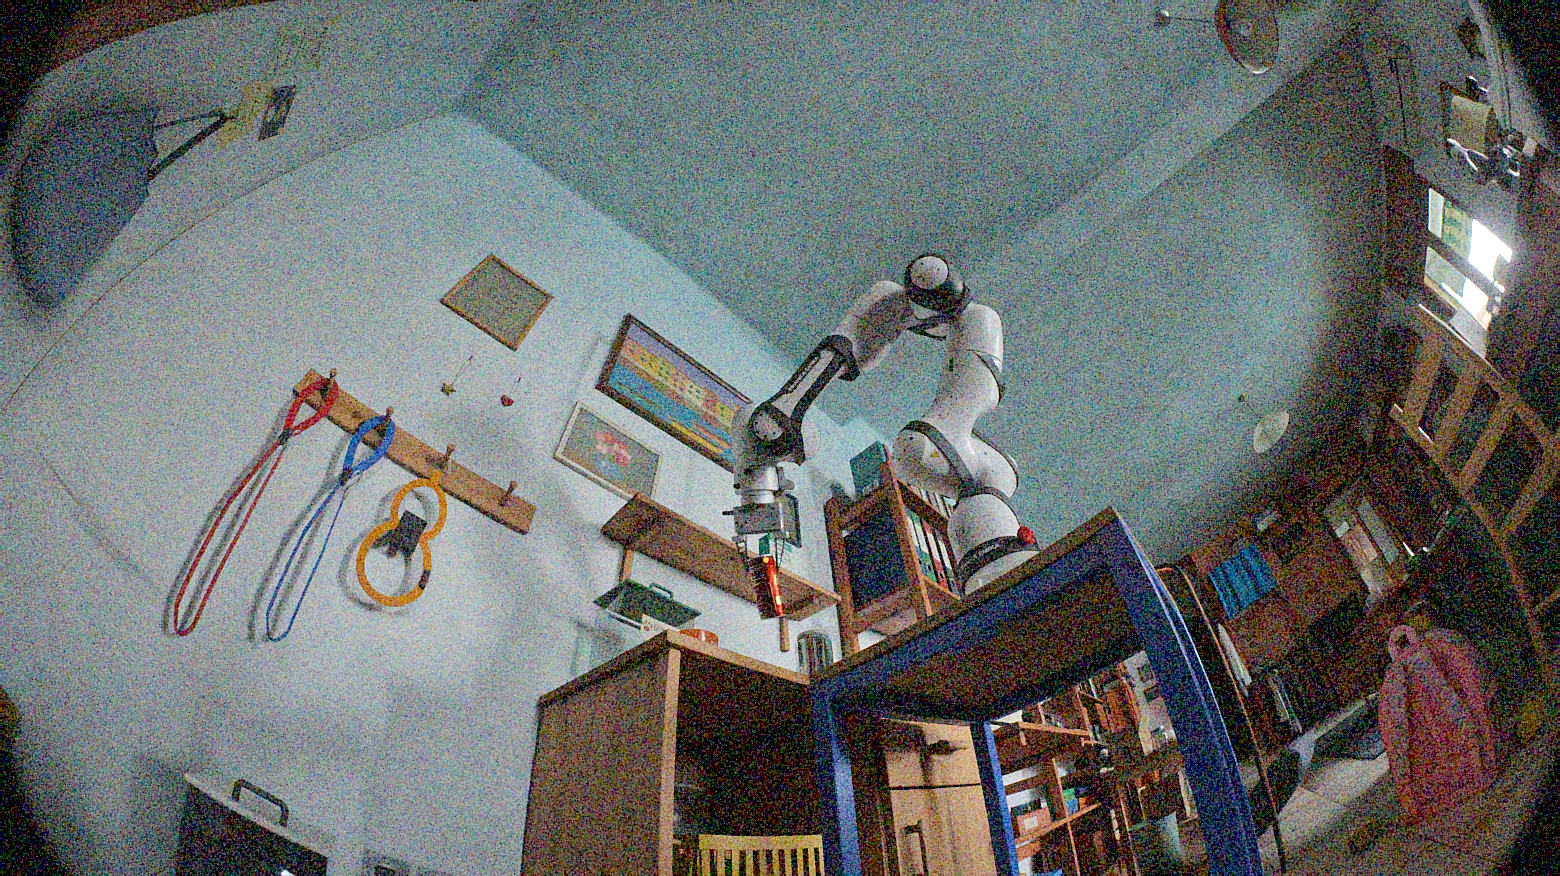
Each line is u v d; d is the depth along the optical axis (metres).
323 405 0.638
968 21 1.394
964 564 0.644
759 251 2.158
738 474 0.946
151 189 0.251
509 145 1.668
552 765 0.604
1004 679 0.627
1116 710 3.775
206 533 0.387
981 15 1.367
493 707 0.675
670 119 1.699
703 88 1.617
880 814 0.591
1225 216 1.864
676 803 0.677
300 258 0.719
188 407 0.409
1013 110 1.662
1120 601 0.484
